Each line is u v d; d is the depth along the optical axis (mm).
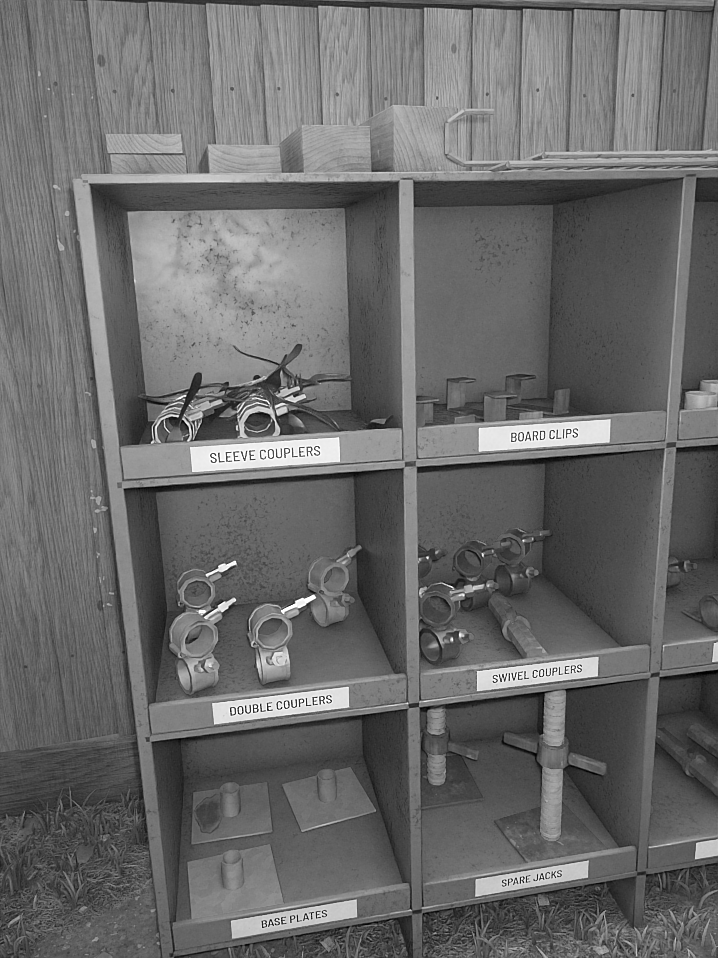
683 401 1502
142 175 958
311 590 1600
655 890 1485
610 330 1315
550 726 1381
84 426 1560
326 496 1557
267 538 1555
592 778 1515
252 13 1445
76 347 1522
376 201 1157
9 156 1425
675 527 1720
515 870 1320
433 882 1297
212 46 1439
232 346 1453
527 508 1644
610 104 1604
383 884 1356
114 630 1675
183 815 1543
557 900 1468
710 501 1720
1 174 1428
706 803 1534
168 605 1552
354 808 1542
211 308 1430
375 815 1526
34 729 1699
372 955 1362
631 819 1372
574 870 1343
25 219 1455
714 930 1394
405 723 1232
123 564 1071
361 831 1484
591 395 1400
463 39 1522
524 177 1043
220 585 1561
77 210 954
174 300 1415
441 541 1626
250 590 1575
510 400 1494
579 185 1137
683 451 1678
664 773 1627
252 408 1204
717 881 1503
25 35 1388
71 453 1575
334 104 1502
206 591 1444
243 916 1244
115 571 1645
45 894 1518
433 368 1533
